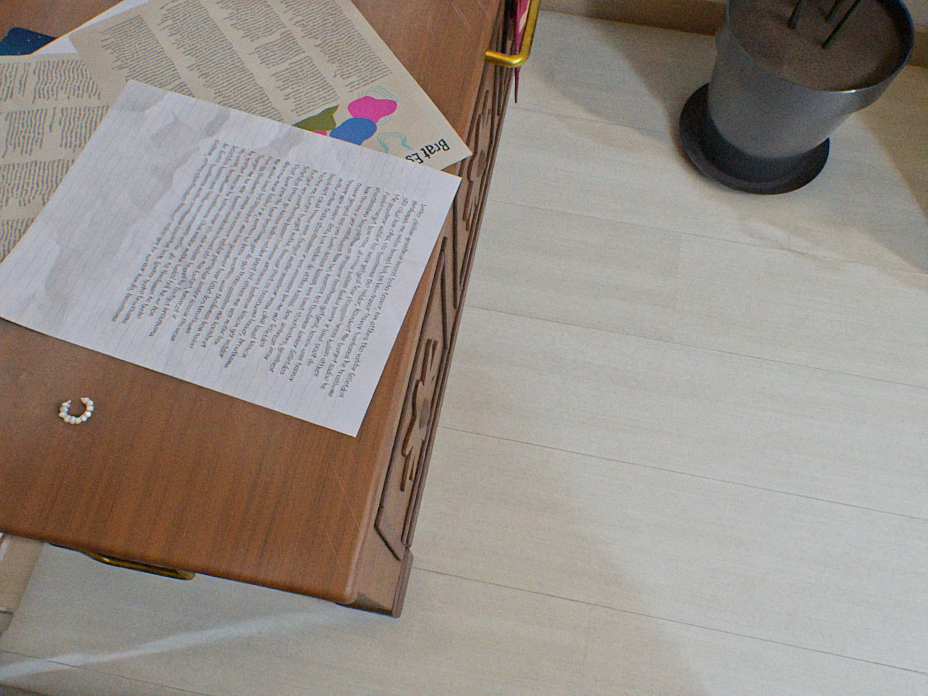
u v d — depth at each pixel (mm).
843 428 985
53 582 897
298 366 473
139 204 517
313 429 459
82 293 490
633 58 1238
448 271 706
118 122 544
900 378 1014
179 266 498
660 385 1006
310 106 555
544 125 1180
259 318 485
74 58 570
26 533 434
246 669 861
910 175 1149
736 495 948
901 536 930
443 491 946
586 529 928
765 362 1022
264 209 517
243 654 867
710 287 1067
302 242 508
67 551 911
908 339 1038
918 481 958
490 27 601
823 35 959
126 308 486
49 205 515
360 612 887
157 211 515
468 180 778
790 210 1121
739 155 1083
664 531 929
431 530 926
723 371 1016
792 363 1021
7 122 545
